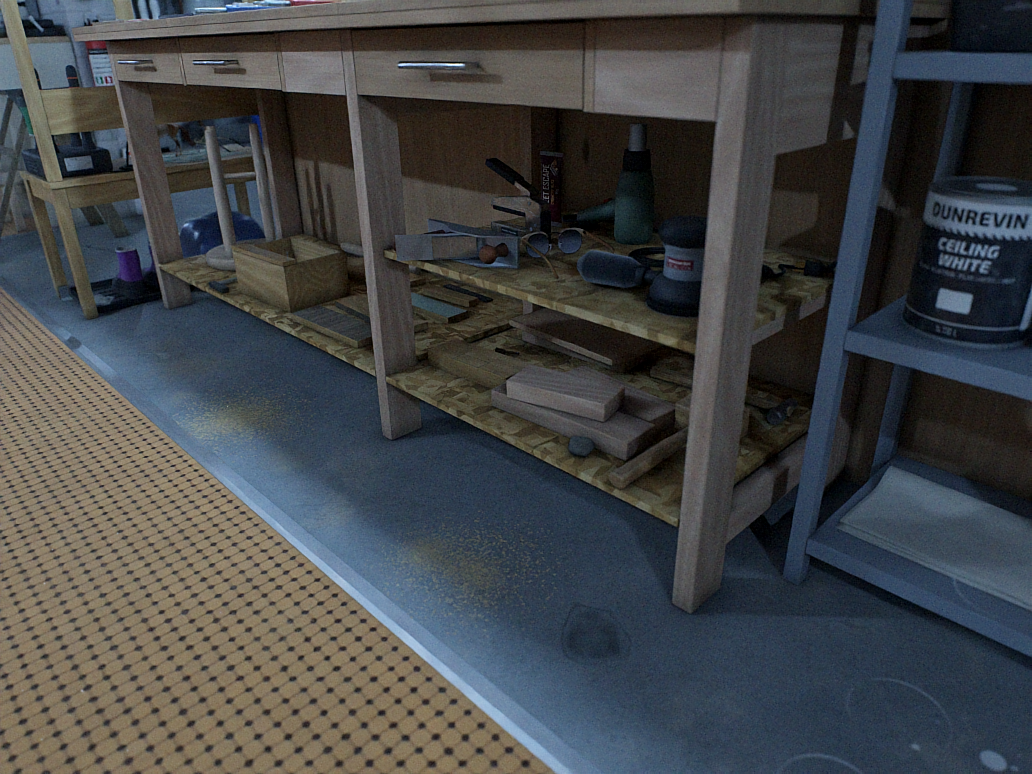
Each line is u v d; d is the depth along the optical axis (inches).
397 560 51.89
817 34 36.25
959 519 47.85
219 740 38.34
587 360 66.27
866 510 48.94
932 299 38.85
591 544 53.14
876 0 37.34
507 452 65.06
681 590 46.39
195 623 46.18
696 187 61.61
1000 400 49.83
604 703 40.44
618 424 52.55
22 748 37.92
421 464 63.49
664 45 35.47
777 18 33.23
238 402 74.95
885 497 50.25
